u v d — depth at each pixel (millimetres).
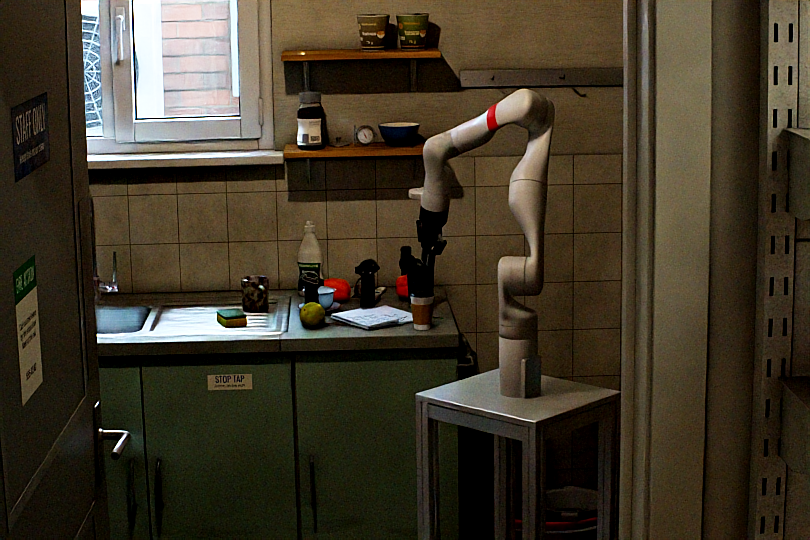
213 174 4935
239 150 4977
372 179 4967
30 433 2436
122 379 4412
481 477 5171
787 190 1921
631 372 2092
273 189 4955
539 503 3789
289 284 5014
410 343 4422
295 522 4520
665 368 2002
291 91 4909
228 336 4431
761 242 1951
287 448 4477
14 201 2364
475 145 4151
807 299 1953
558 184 5004
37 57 2529
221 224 4966
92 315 2977
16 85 2381
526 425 3748
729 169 1973
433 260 4388
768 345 1957
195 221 4959
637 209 2044
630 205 2050
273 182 4951
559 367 5117
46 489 2537
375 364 4446
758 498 1994
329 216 4981
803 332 1960
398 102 4935
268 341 4398
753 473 2010
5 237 2304
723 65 1948
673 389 2008
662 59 1928
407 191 4981
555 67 4942
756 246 1994
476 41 4913
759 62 1950
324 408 4462
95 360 2997
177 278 4990
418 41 4773
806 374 1971
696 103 1941
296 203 4967
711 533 2064
